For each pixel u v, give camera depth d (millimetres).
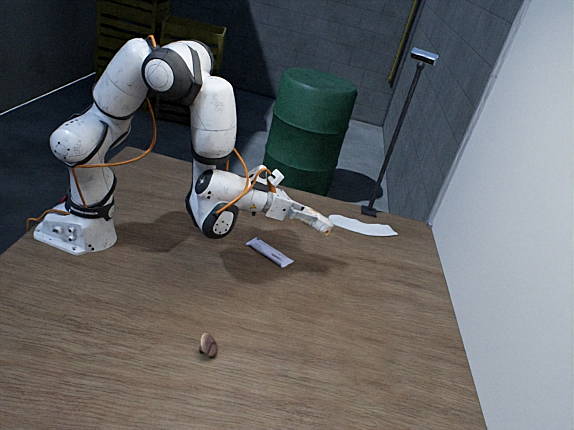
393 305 1468
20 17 3779
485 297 1323
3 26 3621
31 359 1036
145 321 1196
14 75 3889
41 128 3796
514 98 1472
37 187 3090
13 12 3687
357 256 1657
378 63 5398
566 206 1052
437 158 2812
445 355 1329
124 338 1137
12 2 3649
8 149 3414
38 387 984
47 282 1237
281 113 3408
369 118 5709
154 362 1097
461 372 1286
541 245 1111
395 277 1599
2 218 2750
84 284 1259
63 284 1243
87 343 1102
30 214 2837
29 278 1236
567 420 879
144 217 1578
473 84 2498
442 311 1497
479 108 1725
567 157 1098
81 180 1266
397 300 1494
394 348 1308
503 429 1076
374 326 1367
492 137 1565
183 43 1094
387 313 1429
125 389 1022
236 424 1009
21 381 987
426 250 1795
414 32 5191
